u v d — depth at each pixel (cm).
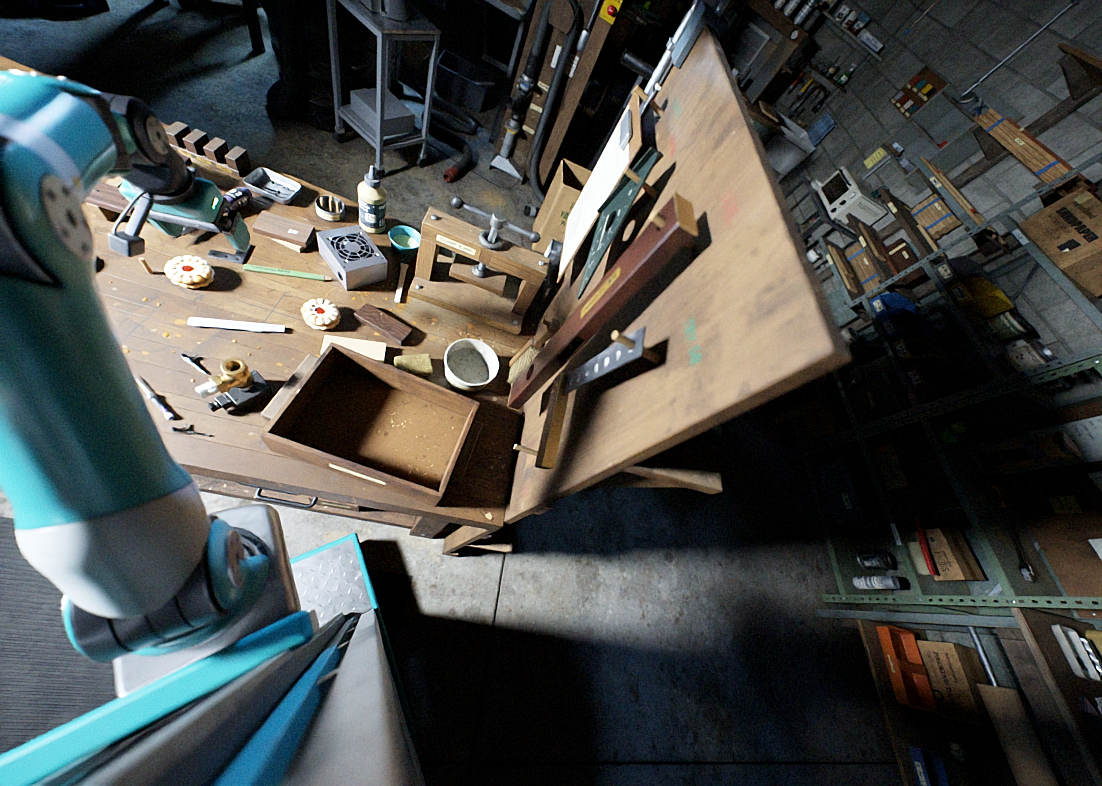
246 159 88.6
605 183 67.8
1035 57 237.6
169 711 35.6
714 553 199.4
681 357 35.8
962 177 251.3
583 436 51.8
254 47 235.0
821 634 203.2
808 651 194.6
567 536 170.6
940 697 176.7
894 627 187.5
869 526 221.7
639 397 40.8
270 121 214.1
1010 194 228.4
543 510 64.0
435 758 118.6
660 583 178.5
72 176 28.5
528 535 163.6
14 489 26.2
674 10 322.2
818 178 372.7
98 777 14.3
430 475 73.5
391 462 71.7
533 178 275.9
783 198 31.6
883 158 313.9
